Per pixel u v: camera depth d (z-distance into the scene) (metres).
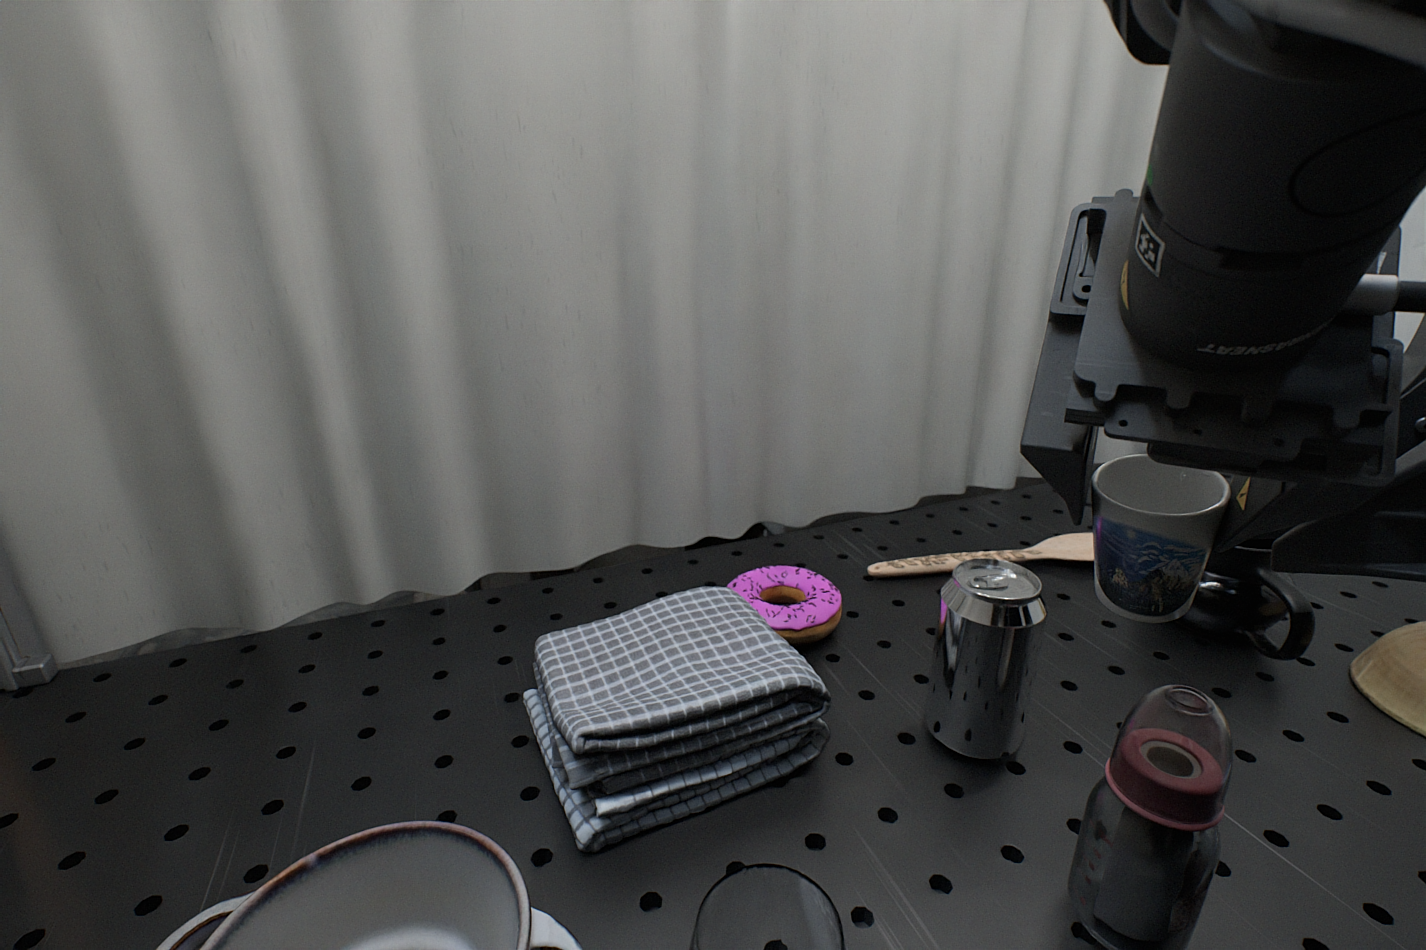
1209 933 0.357
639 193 0.630
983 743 0.456
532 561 0.713
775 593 0.639
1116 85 0.772
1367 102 0.125
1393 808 0.430
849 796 0.442
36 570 0.551
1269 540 0.604
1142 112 0.824
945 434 0.867
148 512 0.585
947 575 0.704
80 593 0.572
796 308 0.725
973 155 0.745
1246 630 0.575
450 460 0.645
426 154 0.564
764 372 0.759
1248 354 0.198
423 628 0.622
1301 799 0.437
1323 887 0.381
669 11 0.595
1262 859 0.397
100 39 0.463
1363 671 0.536
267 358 0.569
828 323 0.758
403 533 0.661
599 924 0.364
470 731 0.499
